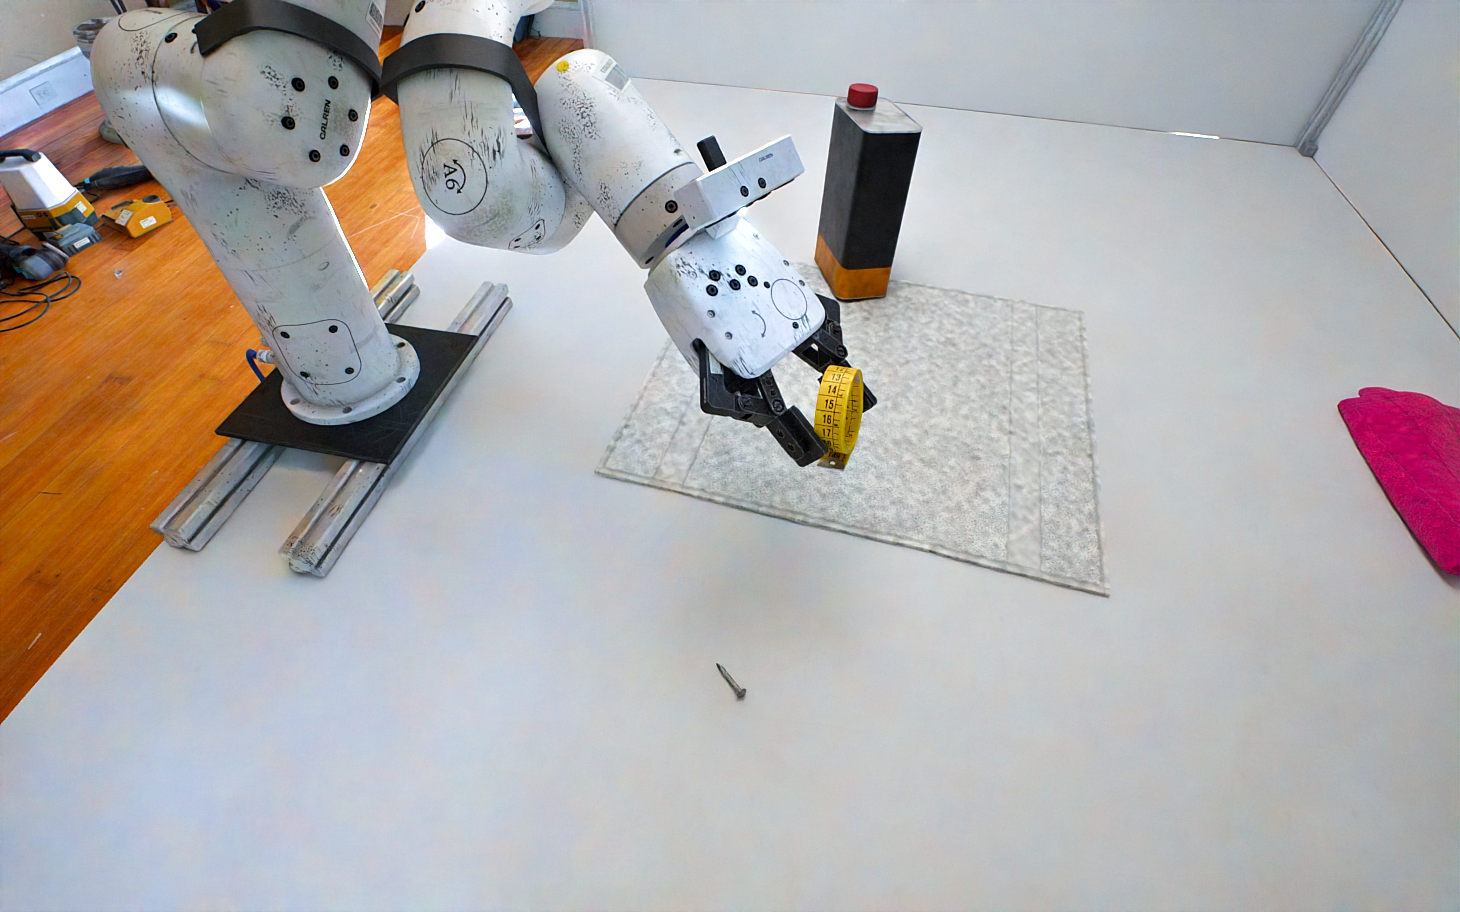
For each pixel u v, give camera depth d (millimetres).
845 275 777
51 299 2198
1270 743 474
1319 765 465
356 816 432
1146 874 419
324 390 598
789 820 437
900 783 454
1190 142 1140
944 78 1173
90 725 465
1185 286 851
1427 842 432
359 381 606
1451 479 598
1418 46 917
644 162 428
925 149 1092
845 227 747
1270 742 475
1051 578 558
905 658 514
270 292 520
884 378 716
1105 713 487
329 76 416
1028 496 615
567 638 519
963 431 667
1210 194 1017
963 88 1179
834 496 610
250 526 580
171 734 463
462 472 625
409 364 653
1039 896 411
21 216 2337
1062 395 705
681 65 1241
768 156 406
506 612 532
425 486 613
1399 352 773
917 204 971
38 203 2320
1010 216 956
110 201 2625
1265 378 737
